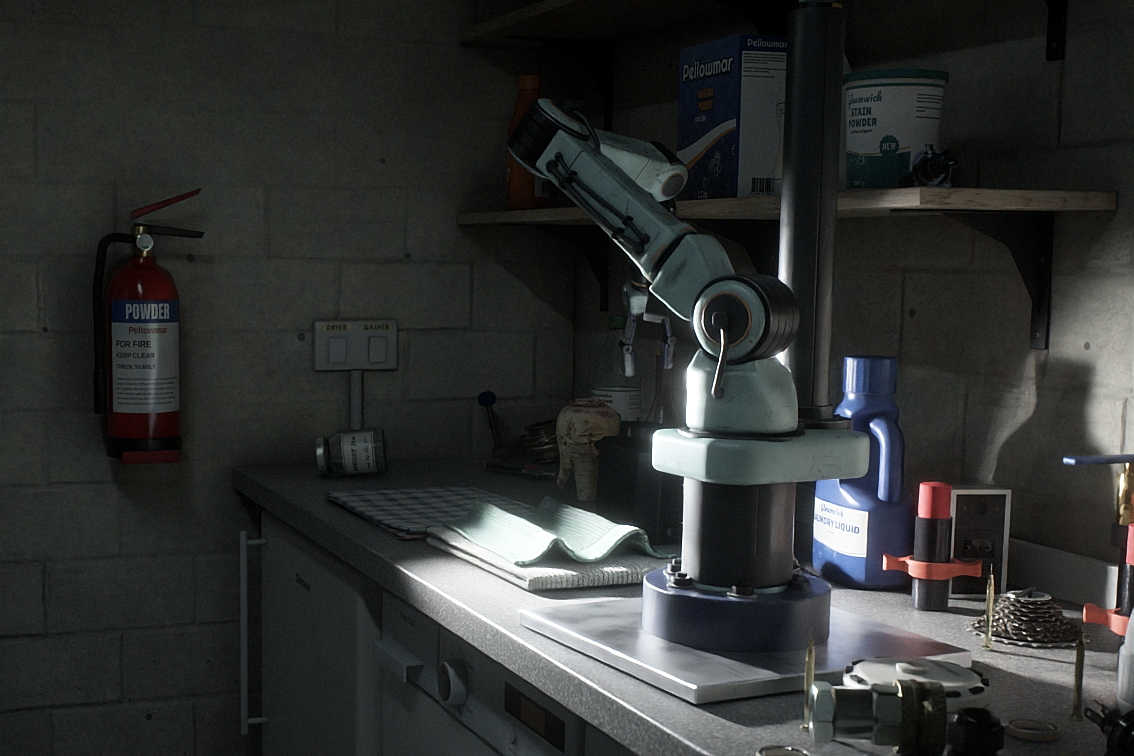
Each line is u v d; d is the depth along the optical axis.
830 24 1.418
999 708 1.243
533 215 2.361
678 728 1.185
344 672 2.107
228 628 2.644
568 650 1.415
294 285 2.612
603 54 2.619
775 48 1.944
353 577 2.054
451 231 2.691
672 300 1.412
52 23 2.438
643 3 2.215
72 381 2.512
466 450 2.748
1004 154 1.721
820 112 1.426
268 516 2.500
